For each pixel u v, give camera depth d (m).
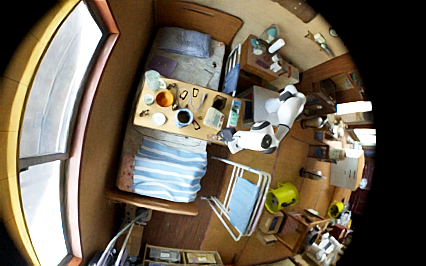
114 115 1.122
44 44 0.260
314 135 1.981
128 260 1.445
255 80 1.484
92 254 0.954
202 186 1.797
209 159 1.788
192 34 1.198
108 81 0.839
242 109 1.013
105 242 1.342
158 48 1.213
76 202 0.708
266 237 1.736
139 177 1.139
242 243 1.930
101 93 0.801
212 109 0.920
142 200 1.223
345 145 2.158
